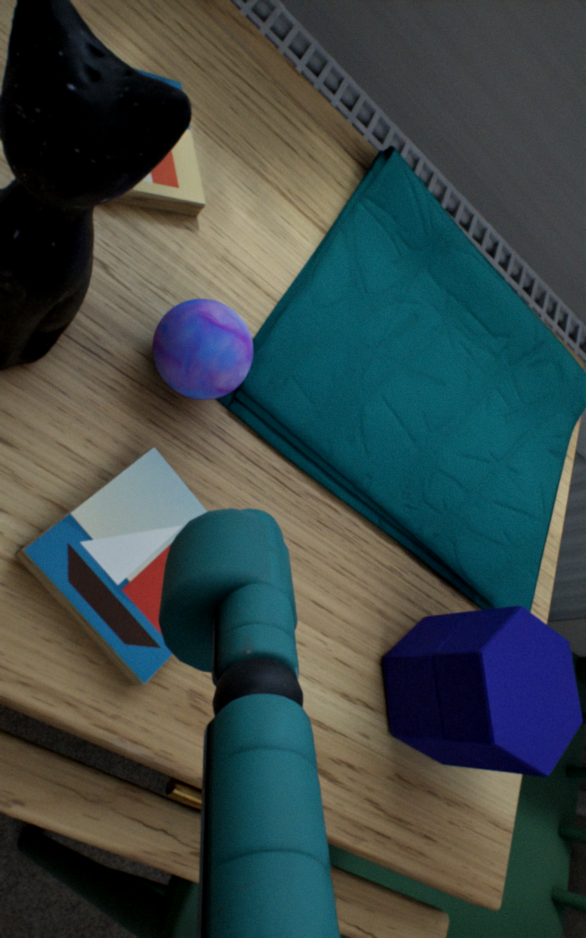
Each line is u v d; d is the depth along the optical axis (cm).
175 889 54.0
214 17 32.1
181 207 27.1
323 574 27.4
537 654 25.6
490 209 51.2
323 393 29.1
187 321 22.8
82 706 20.8
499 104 44.7
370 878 58.0
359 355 31.1
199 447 25.5
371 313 32.2
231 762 8.1
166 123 14.2
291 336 28.8
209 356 22.8
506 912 66.1
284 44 40.1
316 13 43.7
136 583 21.8
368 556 29.1
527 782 72.2
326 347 29.9
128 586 21.6
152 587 22.1
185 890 49.3
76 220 17.1
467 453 34.0
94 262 24.7
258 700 8.8
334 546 28.1
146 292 25.7
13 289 18.2
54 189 14.7
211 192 28.8
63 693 20.6
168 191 26.3
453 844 28.0
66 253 17.7
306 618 26.4
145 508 22.6
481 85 44.1
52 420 22.4
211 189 28.9
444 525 31.5
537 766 24.1
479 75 43.6
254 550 11.5
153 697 22.2
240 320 23.8
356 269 32.2
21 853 82.4
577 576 73.7
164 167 26.5
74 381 23.2
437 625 28.1
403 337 33.3
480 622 26.2
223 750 8.3
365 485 29.2
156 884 71.4
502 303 37.6
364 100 43.5
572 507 64.2
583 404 40.4
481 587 32.0
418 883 60.8
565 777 75.9
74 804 22.5
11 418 21.6
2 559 20.5
